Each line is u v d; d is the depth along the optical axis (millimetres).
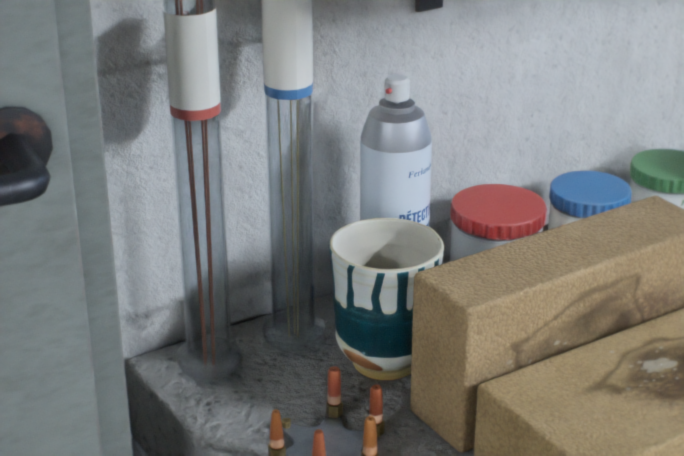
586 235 871
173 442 884
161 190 907
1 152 648
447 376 821
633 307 871
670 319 869
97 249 746
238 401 888
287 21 828
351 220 1010
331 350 946
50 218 690
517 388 796
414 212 928
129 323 935
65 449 755
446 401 830
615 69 1107
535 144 1089
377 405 833
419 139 906
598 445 743
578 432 755
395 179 912
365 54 954
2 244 682
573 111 1099
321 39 930
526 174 1098
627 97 1130
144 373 919
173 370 922
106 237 746
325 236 1004
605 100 1116
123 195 891
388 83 900
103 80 846
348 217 1007
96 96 707
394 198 919
